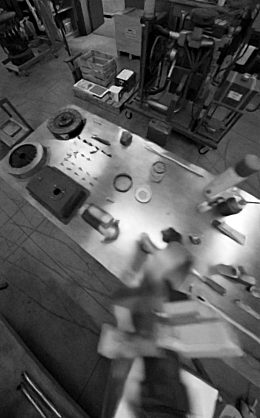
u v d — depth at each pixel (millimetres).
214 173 1605
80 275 1206
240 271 446
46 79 2470
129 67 2576
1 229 1372
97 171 638
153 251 277
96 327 1059
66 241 1322
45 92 2300
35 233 1354
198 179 615
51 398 724
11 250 1291
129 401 117
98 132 737
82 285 1175
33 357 821
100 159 665
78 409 725
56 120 731
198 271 471
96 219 450
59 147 700
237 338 396
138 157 667
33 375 764
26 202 1488
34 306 1114
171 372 111
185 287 453
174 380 104
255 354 379
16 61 2390
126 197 584
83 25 3109
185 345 130
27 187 533
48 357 983
